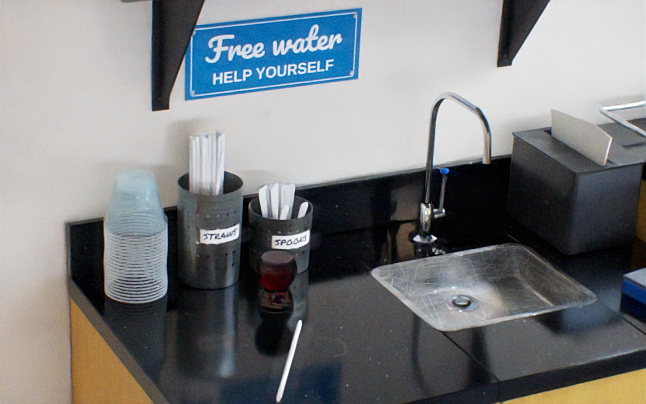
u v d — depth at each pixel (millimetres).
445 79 2722
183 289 2499
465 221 2781
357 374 2285
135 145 2503
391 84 2676
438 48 2691
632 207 2692
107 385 2441
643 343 2408
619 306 2515
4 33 2336
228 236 2474
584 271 2623
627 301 2532
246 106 2566
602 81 2879
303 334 2385
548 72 2816
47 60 2382
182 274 2512
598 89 2882
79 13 2377
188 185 2517
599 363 2359
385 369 2301
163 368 2275
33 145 2425
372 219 2734
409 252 2658
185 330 2379
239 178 2502
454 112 2757
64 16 2368
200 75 2504
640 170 2668
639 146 2810
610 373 2377
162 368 2275
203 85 2513
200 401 2198
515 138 2751
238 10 2494
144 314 2419
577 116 2884
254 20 2509
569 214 2644
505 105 2801
